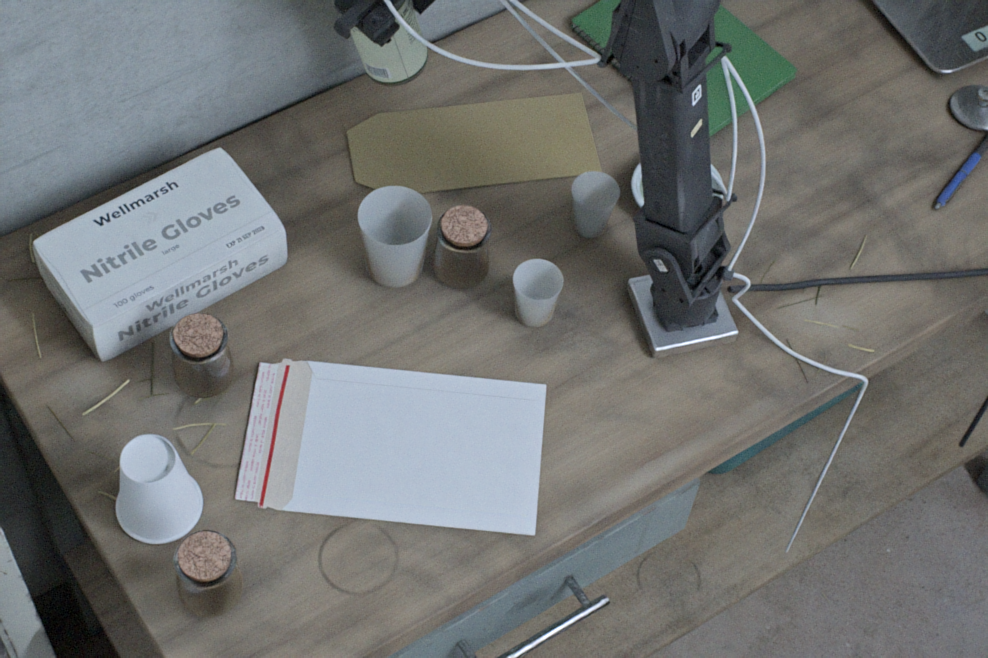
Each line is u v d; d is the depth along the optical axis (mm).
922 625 2544
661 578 2256
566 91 1877
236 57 1747
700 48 1448
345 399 1659
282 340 1692
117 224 1675
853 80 1907
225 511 1592
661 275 1625
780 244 1784
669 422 1666
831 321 1737
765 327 1729
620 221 1789
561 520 1605
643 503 1641
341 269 1740
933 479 2359
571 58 1903
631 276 1754
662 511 1736
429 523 1594
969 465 2690
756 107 1879
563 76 1888
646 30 1385
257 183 1791
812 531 2303
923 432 2393
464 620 1644
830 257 1779
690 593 2247
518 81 1881
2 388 1870
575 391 1679
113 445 1622
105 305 1625
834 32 1943
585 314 1726
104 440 1624
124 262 1652
